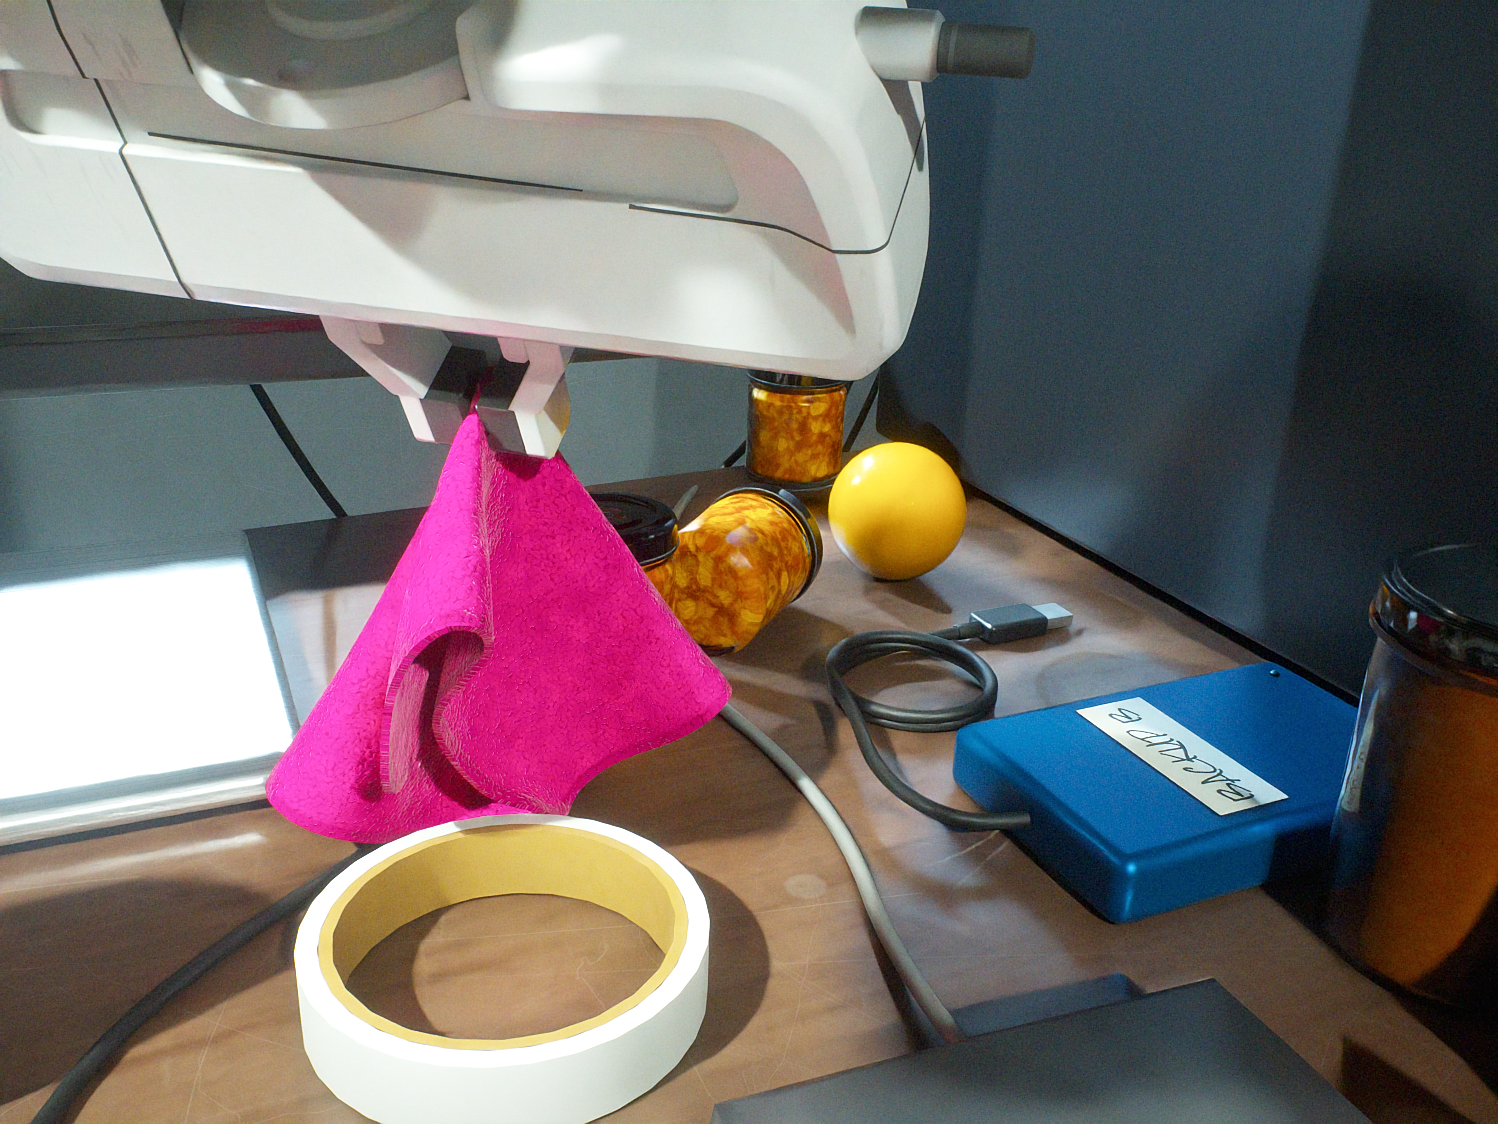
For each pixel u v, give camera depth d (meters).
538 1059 0.285
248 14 0.249
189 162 0.270
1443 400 0.414
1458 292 0.405
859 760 0.437
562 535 0.357
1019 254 0.584
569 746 0.384
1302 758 0.406
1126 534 0.548
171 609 0.492
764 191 0.241
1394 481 0.434
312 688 0.468
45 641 0.466
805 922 0.361
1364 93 0.424
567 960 0.344
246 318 0.439
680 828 0.399
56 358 0.424
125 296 0.424
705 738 0.446
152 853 0.379
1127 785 0.389
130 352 0.432
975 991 0.339
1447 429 0.415
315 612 0.522
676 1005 0.305
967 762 0.413
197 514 0.953
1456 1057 0.325
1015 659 0.507
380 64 0.236
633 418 1.077
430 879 0.355
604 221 0.256
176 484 0.940
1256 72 0.460
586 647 0.371
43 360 0.423
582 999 0.331
